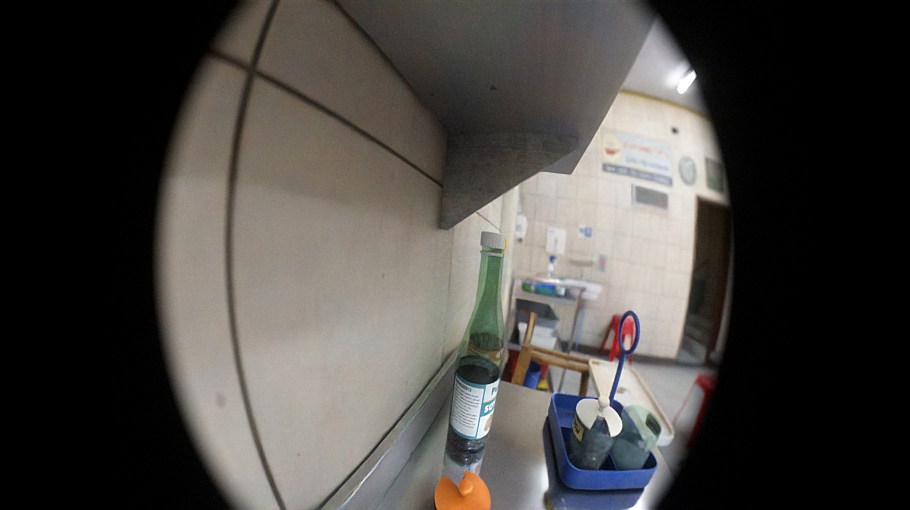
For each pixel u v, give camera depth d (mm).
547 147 209
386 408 198
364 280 156
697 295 2270
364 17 94
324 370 122
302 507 91
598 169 2216
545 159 211
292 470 90
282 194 86
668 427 290
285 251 92
